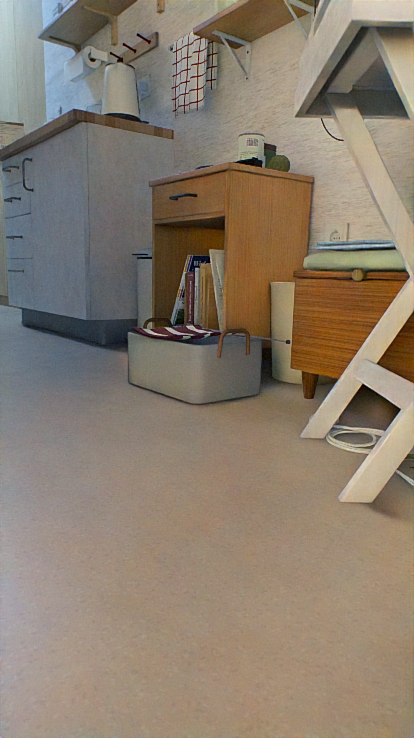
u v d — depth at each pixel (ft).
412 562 1.823
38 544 1.883
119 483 2.436
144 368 4.365
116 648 1.375
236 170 4.700
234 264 4.862
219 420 3.521
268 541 1.938
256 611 1.537
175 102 6.680
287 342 4.117
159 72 7.308
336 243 3.777
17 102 11.760
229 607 1.552
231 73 6.157
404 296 3.027
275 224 5.080
